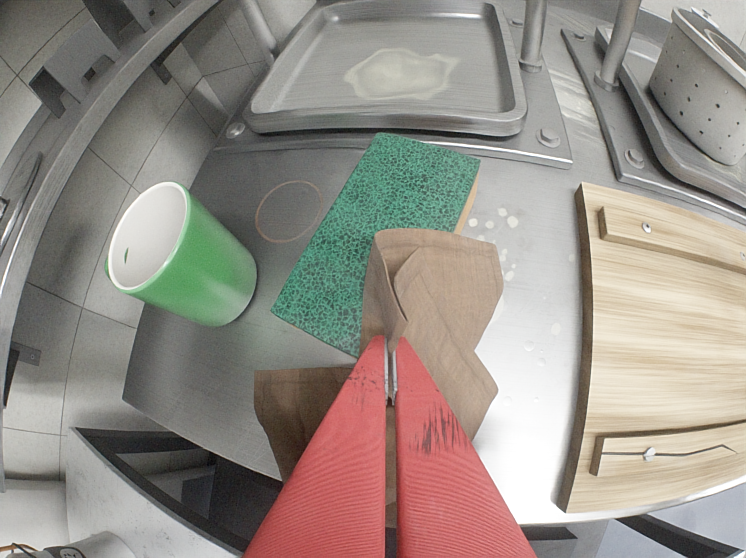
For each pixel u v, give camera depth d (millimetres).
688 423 131
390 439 151
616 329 170
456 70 286
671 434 125
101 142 459
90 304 500
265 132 299
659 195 212
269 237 264
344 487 72
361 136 271
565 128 241
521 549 52
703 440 113
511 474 169
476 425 169
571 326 195
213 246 189
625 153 219
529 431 177
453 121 231
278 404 208
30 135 279
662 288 170
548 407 180
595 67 268
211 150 327
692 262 169
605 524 539
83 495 303
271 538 57
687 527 519
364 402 100
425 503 68
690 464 111
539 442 173
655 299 169
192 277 177
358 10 359
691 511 547
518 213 232
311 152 291
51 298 399
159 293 165
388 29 341
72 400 437
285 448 191
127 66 230
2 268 152
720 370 134
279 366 223
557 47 306
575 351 188
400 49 316
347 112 247
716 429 111
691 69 150
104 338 540
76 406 445
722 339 141
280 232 263
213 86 730
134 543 267
